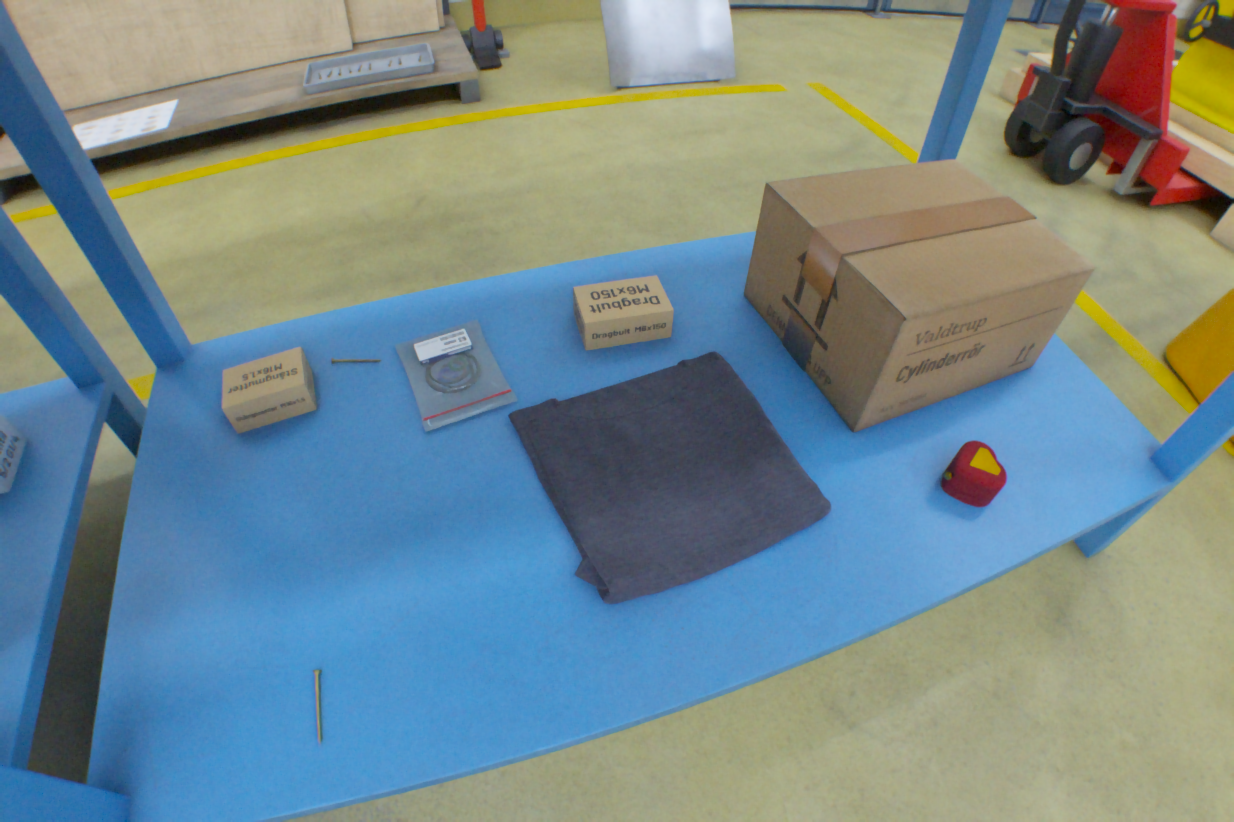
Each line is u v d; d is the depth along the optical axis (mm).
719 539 550
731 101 1642
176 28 1448
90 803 338
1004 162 1520
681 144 1444
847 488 595
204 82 1552
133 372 907
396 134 1461
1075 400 686
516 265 1104
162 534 527
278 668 456
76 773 524
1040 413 670
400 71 1482
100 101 1479
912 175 702
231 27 1502
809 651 488
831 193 657
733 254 841
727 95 1671
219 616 480
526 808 550
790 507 556
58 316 577
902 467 614
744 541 548
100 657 606
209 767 399
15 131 441
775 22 2238
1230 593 703
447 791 556
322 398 648
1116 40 1218
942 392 658
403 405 645
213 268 1093
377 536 543
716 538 551
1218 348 897
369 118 1532
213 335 968
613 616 505
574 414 637
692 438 621
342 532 543
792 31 2167
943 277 565
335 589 506
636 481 584
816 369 674
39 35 1328
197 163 1390
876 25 2346
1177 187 1355
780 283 695
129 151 1458
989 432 648
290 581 508
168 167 1383
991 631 678
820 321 643
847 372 622
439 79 1516
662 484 582
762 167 1385
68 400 631
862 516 575
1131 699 616
